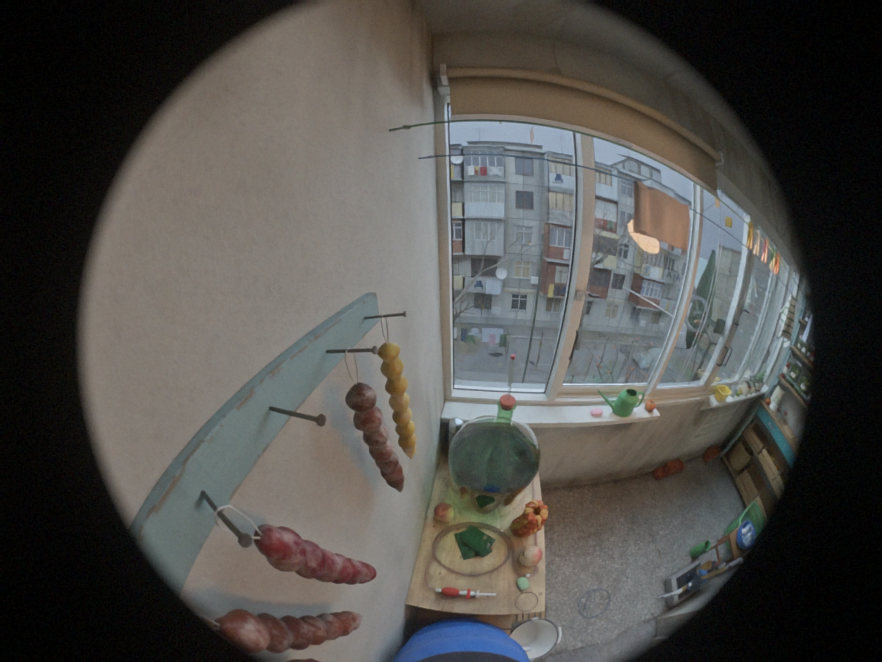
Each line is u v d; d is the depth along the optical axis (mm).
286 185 111
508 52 275
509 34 211
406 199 367
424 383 614
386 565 294
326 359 176
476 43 266
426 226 529
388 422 358
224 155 51
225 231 75
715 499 550
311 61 57
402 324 413
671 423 898
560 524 1065
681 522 625
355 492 234
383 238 298
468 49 289
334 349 174
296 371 138
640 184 300
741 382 661
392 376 257
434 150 524
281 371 123
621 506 1028
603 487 1232
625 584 465
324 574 85
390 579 300
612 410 851
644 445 1022
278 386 120
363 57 105
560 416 884
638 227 344
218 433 68
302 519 131
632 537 763
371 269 275
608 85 252
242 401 89
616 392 936
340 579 99
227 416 77
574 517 1084
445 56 318
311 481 157
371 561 240
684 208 278
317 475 167
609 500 1113
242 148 60
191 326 63
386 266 321
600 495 1179
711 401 692
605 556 729
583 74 259
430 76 350
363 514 245
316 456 171
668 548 513
